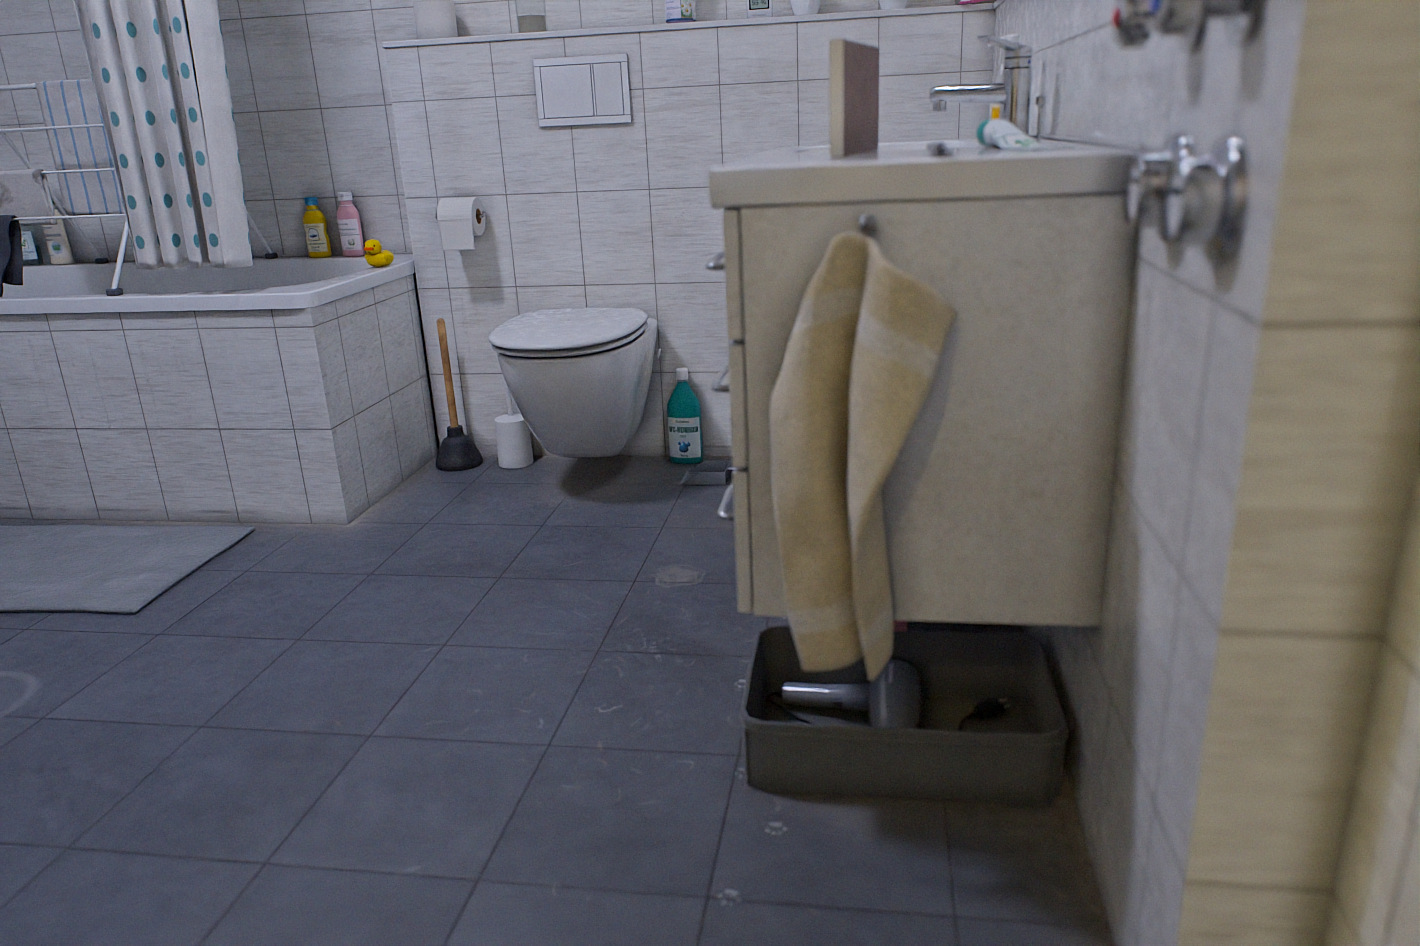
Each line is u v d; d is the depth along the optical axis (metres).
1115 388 1.148
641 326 2.558
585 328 2.410
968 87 1.590
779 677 1.696
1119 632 1.148
